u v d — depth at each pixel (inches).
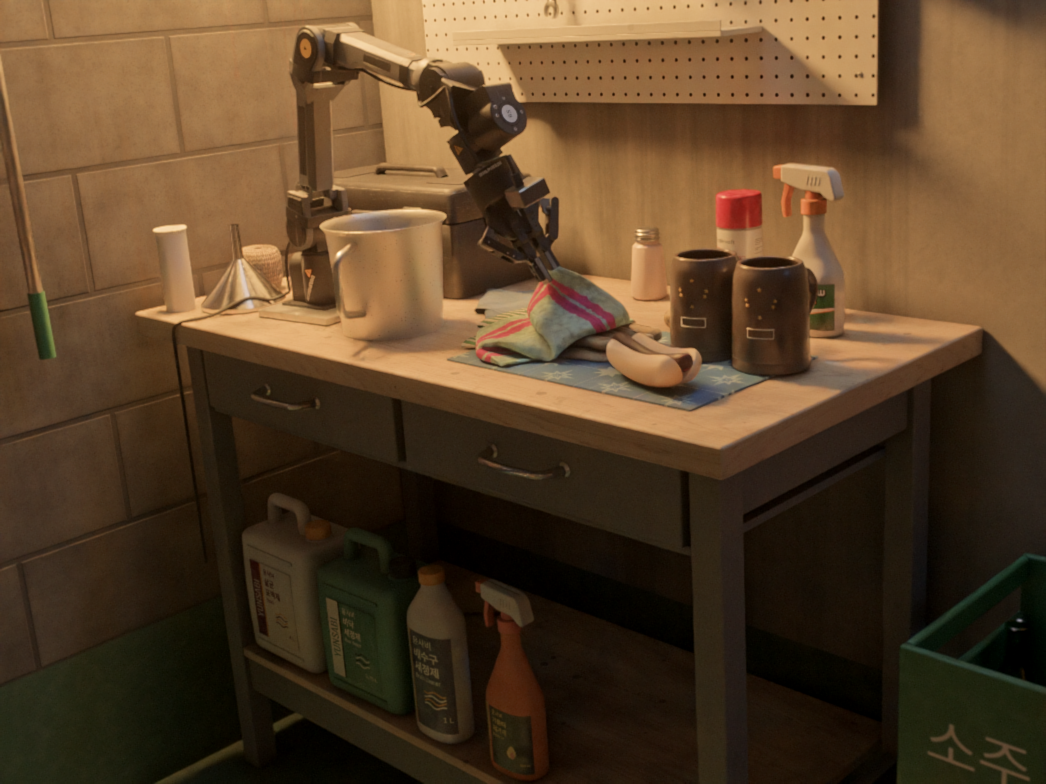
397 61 70.27
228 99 89.41
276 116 92.33
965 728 58.65
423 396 66.58
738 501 58.37
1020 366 67.95
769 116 74.92
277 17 91.15
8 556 83.25
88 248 83.87
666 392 60.86
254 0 89.65
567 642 89.49
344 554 84.36
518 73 86.70
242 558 90.76
